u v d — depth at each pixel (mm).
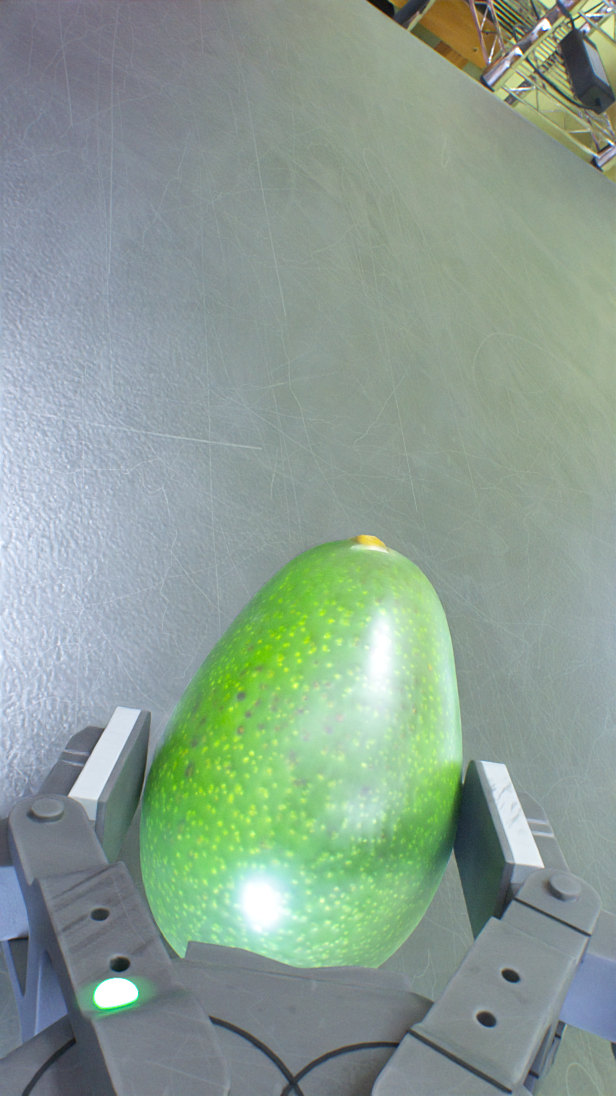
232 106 413
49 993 113
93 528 273
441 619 183
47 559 259
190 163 376
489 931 115
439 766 165
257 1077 94
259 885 151
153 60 388
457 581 380
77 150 335
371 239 445
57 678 247
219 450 321
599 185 705
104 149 345
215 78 413
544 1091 300
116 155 348
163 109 379
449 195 521
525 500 441
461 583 381
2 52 330
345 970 113
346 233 433
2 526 254
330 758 154
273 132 427
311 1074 96
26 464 267
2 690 235
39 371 284
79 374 293
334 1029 102
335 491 352
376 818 154
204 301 347
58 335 294
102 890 112
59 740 240
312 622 170
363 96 501
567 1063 312
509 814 155
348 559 182
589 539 467
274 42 461
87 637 257
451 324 463
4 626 243
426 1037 93
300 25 488
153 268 336
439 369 438
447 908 304
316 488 346
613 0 1435
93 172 336
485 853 154
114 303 316
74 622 257
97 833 143
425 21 1686
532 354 508
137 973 99
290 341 371
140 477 293
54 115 334
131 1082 82
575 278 593
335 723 157
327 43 500
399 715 162
